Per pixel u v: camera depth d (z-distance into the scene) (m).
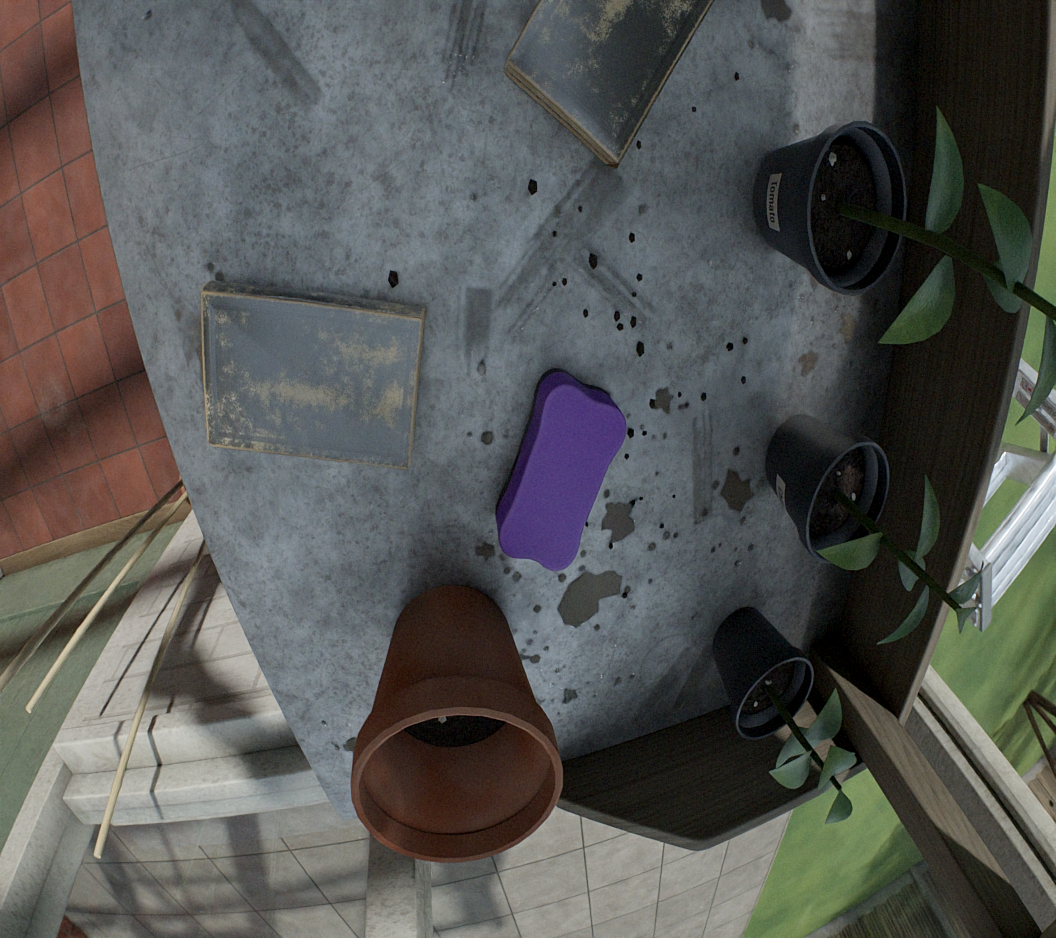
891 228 0.203
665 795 0.419
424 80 0.215
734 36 0.235
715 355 0.320
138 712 0.477
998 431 0.270
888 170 0.226
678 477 0.354
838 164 0.227
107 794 0.485
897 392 0.356
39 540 0.999
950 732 0.427
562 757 0.455
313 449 0.259
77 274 0.800
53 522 0.997
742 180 0.274
